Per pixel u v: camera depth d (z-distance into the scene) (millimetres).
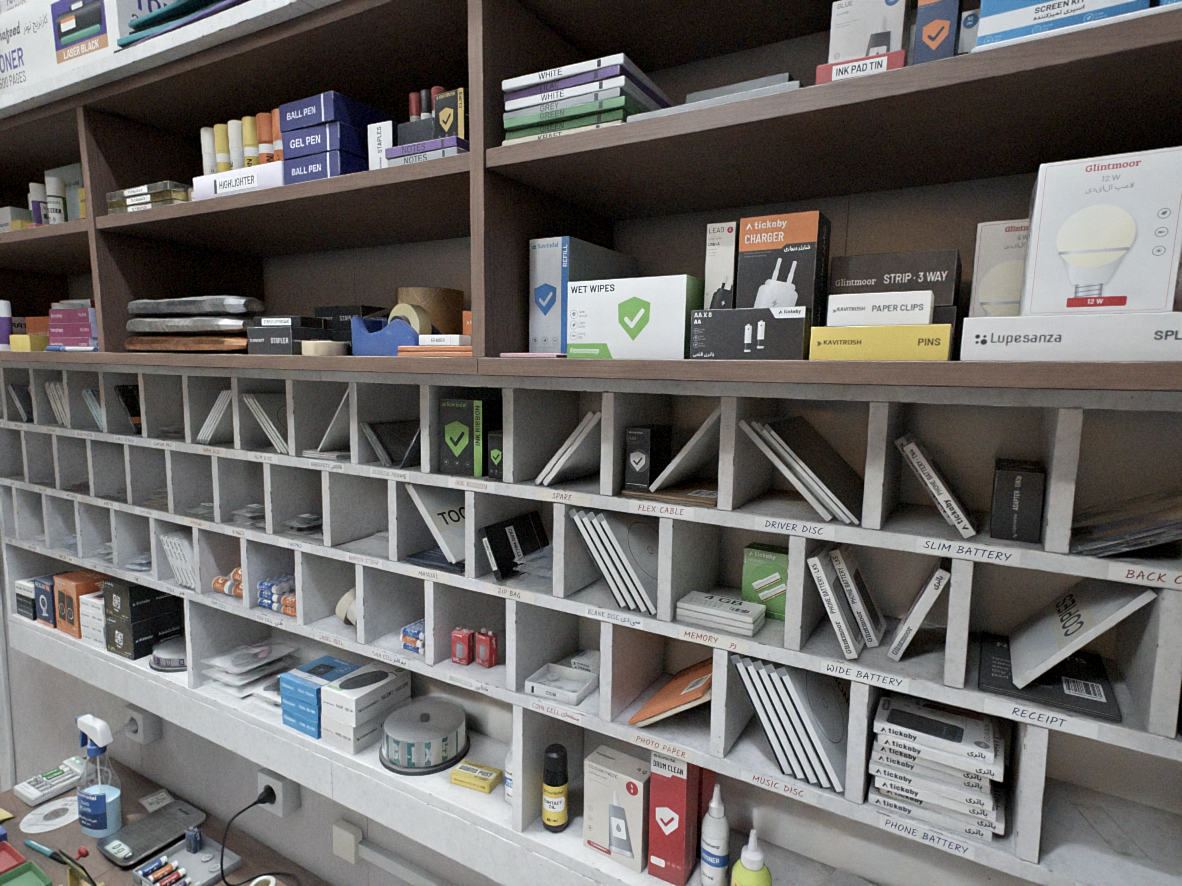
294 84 895
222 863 1272
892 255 559
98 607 1386
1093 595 596
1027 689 573
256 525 1106
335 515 996
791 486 794
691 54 787
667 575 717
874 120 518
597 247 735
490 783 934
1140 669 557
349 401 941
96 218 1020
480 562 865
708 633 698
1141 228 426
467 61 814
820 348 521
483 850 892
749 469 715
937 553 582
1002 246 541
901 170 645
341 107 766
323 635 1019
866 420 745
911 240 711
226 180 871
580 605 777
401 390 1005
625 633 789
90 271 1527
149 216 950
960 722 638
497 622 1026
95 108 1008
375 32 750
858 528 613
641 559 768
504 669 903
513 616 830
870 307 503
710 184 698
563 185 710
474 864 903
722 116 533
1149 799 655
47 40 1011
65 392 1348
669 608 720
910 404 721
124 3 932
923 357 487
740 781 865
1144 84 457
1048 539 542
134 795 1593
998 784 678
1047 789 673
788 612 654
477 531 855
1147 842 604
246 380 1081
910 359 491
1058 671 610
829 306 517
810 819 824
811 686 699
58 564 1647
